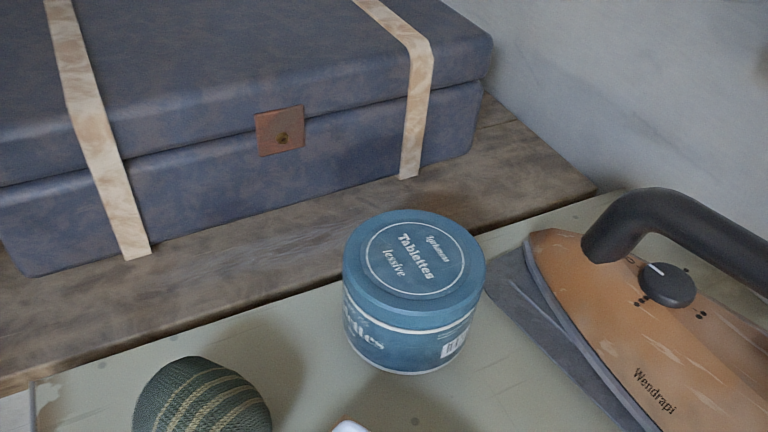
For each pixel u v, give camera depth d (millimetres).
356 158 538
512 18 669
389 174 578
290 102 459
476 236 506
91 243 452
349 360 400
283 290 472
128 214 447
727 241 312
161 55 452
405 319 346
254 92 437
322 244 512
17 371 397
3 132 367
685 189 514
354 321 381
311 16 529
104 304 445
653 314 358
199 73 434
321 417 366
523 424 372
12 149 373
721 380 324
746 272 305
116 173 418
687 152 502
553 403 385
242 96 434
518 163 629
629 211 355
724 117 461
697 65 471
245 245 505
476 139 659
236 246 503
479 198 578
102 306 444
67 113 384
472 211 562
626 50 532
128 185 430
